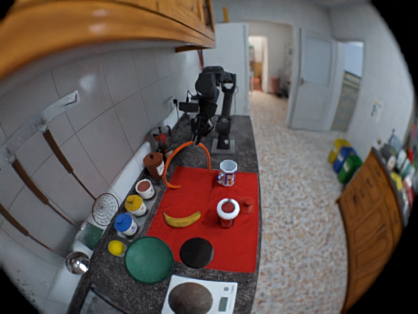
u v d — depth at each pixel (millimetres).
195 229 462
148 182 601
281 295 514
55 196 254
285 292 524
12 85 89
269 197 1402
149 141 764
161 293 265
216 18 1754
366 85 721
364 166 636
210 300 230
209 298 236
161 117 877
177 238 438
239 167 691
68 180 308
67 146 309
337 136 2008
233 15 1645
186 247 401
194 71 1501
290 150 1963
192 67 1419
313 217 1031
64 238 246
